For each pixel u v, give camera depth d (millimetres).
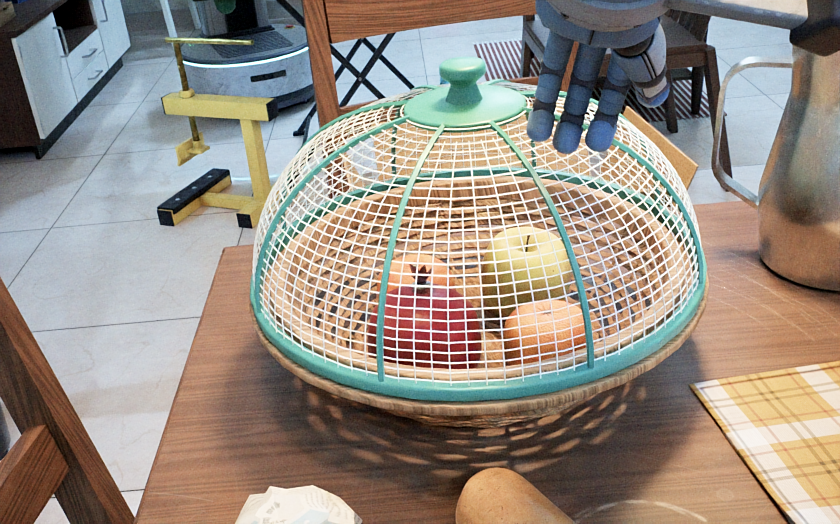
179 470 575
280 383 650
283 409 622
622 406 595
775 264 718
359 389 520
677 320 538
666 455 551
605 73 2437
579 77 489
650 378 619
